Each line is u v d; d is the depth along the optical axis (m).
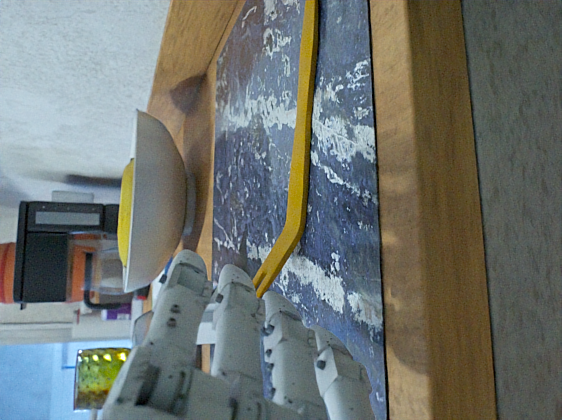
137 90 0.615
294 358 0.128
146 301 1.176
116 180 1.148
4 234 1.757
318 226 0.214
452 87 0.162
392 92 0.164
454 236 0.150
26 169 1.029
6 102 0.648
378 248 0.165
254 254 0.307
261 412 0.099
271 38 0.301
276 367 0.129
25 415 4.078
